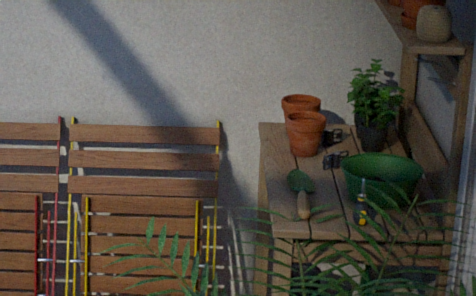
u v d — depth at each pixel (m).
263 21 3.281
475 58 2.372
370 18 3.243
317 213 2.680
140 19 3.318
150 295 2.450
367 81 3.094
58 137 3.410
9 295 3.446
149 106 3.406
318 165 2.972
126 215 3.535
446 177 2.634
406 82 3.163
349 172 2.795
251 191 3.464
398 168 2.801
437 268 2.630
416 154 3.004
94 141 3.399
